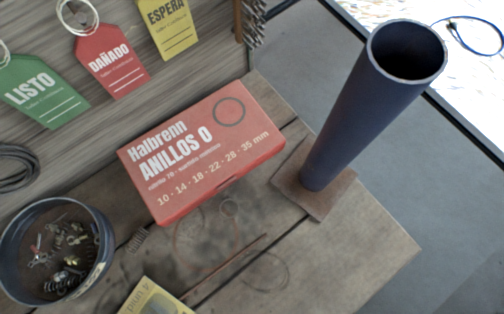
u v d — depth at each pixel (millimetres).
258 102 432
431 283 1176
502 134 580
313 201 378
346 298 347
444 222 1250
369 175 1321
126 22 255
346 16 695
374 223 374
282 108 428
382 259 360
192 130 382
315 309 344
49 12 209
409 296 1162
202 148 374
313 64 1515
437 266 1196
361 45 1546
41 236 366
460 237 1230
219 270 355
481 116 593
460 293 1162
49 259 357
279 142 375
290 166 394
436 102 649
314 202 378
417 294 1164
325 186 362
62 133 308
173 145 376
